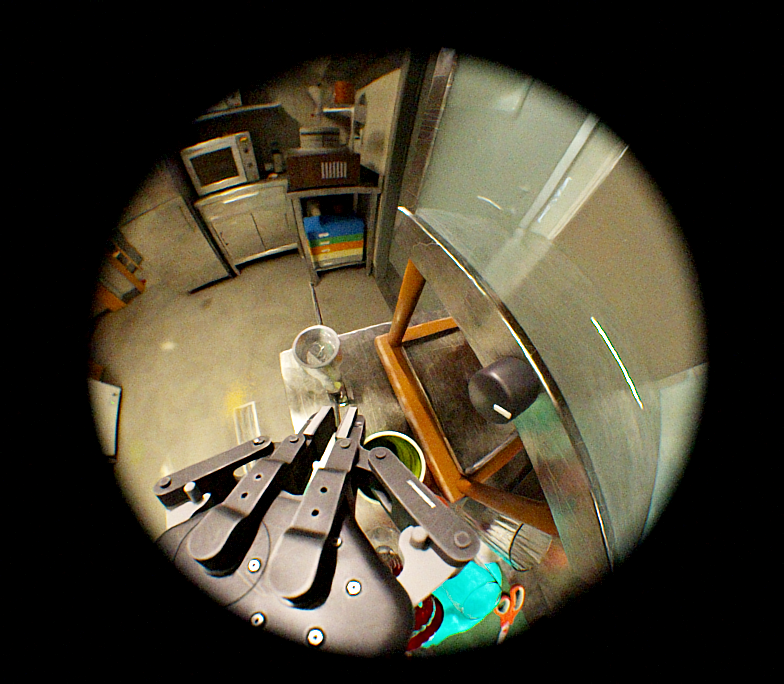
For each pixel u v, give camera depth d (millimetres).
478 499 152
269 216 1042
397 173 755
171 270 779
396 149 620
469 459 221
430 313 395
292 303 1272
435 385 266
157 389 703
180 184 433
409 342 284
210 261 966
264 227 1097
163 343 854
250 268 1380
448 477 207
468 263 83
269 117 568
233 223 906
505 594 131
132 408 559
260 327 1125
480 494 152
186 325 980
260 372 985
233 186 753
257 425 839
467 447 229
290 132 754
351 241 1245
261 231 1112
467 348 310
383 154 700
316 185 714
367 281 1516
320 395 271
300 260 1524
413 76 281
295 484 60
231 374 928
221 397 846
